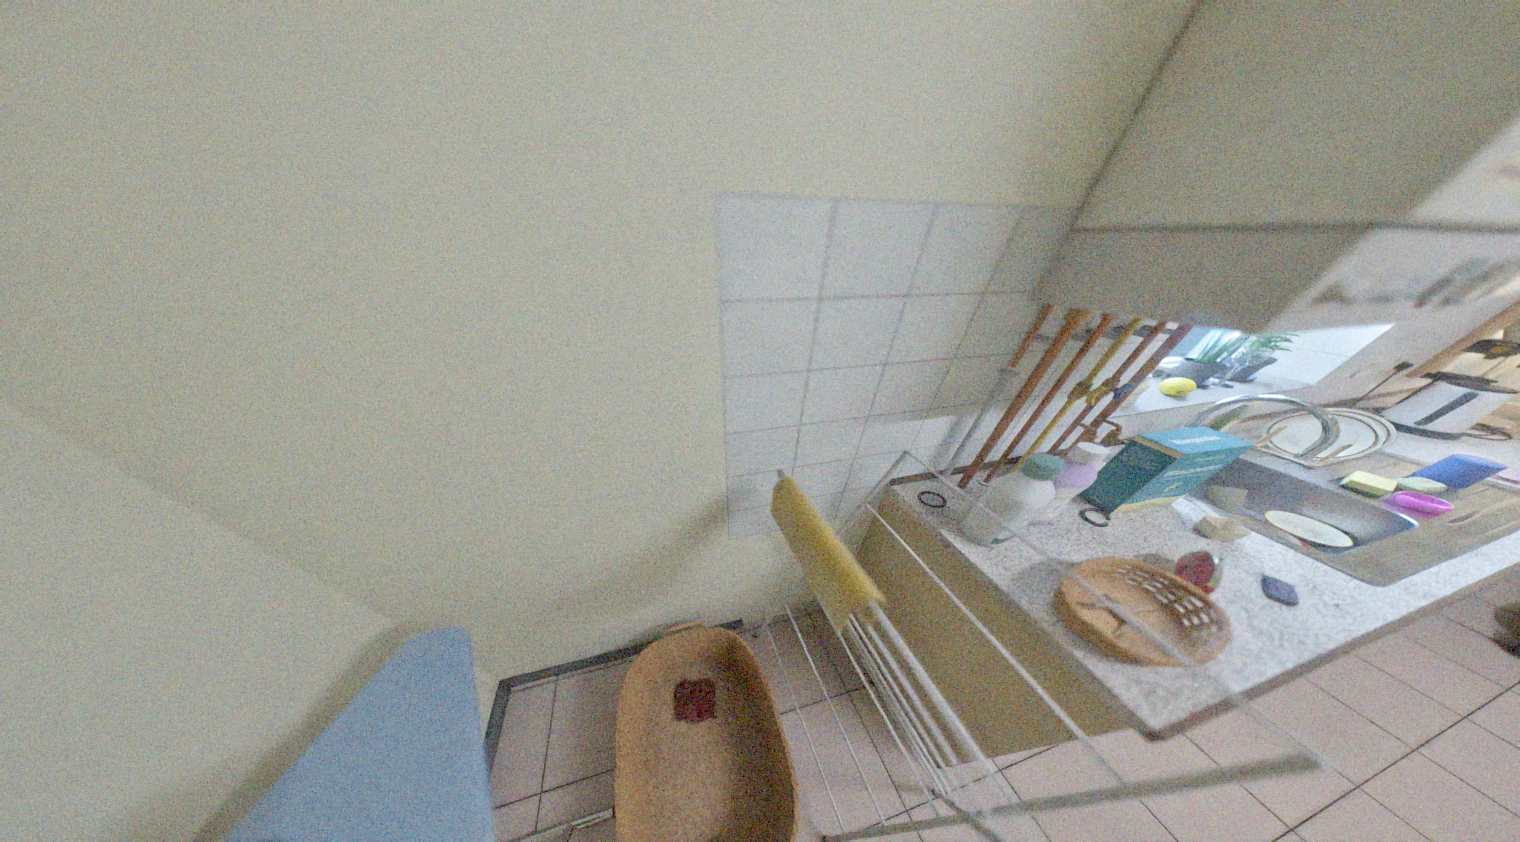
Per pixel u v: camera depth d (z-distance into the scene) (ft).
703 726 3.461
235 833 1.306
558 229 1.258
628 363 1.671
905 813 2.967
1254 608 2.033
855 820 2.929
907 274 1.738
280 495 1.663
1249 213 1.269
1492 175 0.979
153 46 0.827
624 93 1.076
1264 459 3.458
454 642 1.926
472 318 1.376
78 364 1.168
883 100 1.252
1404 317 1.510
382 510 1.869
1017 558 2.336
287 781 1.431
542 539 2.357
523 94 1.025
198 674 1.514
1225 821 2.944
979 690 2.487
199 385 1.292
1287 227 1.280
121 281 1.067
